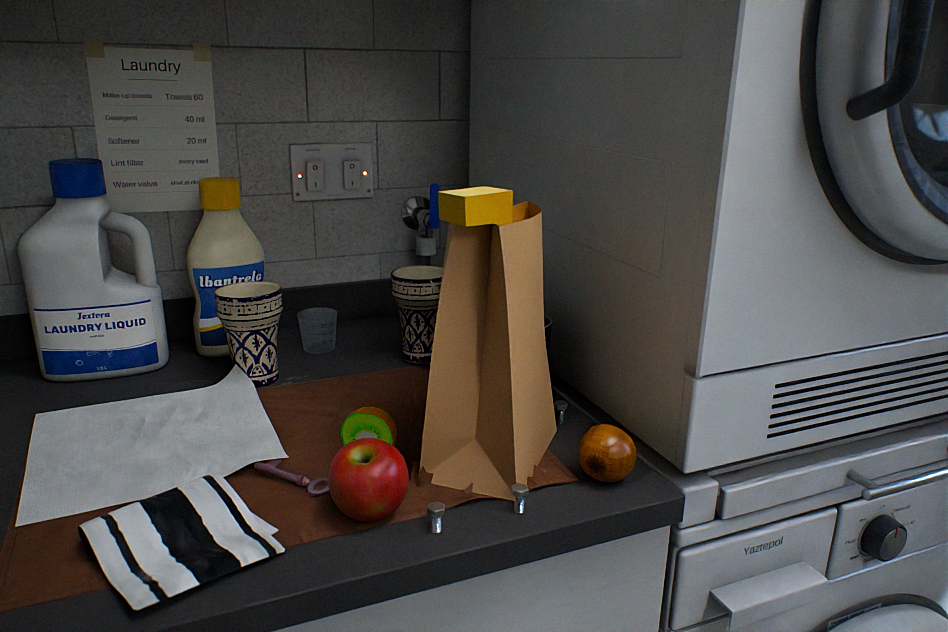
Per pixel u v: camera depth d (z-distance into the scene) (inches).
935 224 26.53
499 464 26.97
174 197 39.98
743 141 24.26
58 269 34.34
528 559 25.35
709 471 29.59
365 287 45.20
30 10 35.06
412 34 42.36
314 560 23.58
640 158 28.34
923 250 27.52
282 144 41.39
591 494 27.44
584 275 33.22
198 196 40.44
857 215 26.85
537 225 25.85
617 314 31.11
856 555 33.76
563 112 33.28
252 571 23.03
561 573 26.99
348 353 40.39
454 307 25.93
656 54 26.75
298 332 43.41
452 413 27.19
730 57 23.38
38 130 36.65
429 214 42.79
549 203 35.37
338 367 38.51
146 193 39.38
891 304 29.64
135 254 36.46
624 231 29.88
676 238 26.95
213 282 38.01
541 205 36.14
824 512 31.98
